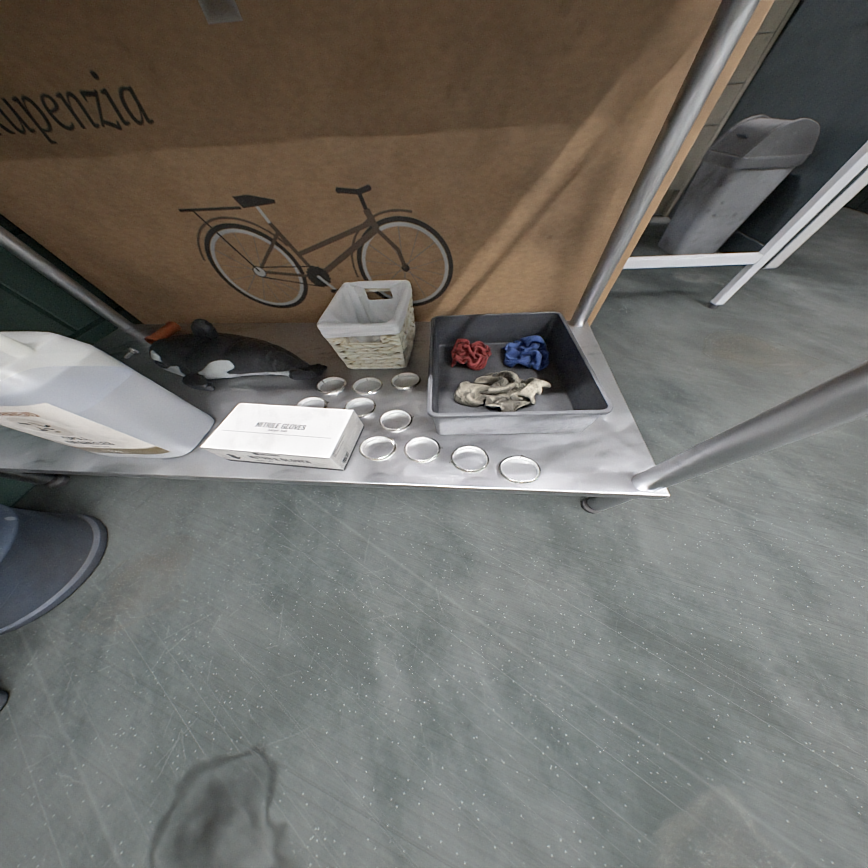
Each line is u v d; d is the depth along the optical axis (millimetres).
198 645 465
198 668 446
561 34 353
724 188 1115
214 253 642
